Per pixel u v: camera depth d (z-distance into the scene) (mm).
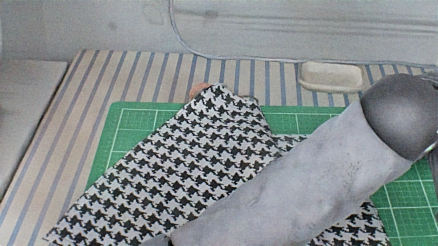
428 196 726
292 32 1044
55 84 996
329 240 659
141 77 966
